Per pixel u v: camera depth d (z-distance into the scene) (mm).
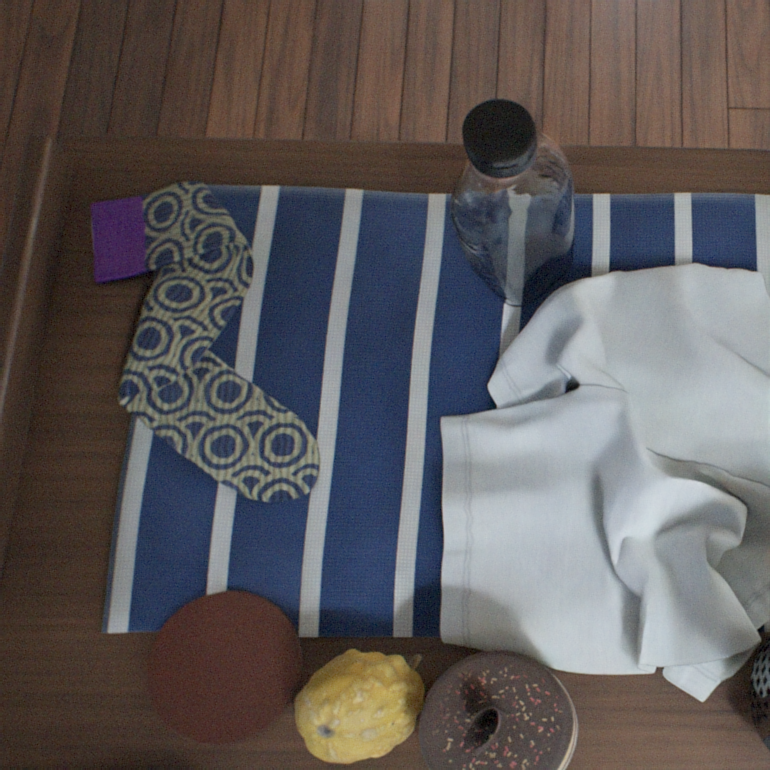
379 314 685
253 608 620
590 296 665
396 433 662
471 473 647
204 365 662
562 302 649
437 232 702
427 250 698
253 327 677
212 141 716
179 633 615
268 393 665
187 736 600
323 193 706
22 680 611
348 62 1764
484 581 630
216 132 1713
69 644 618
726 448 658
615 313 679
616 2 1825
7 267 645
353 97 1746
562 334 657
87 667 614
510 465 655
